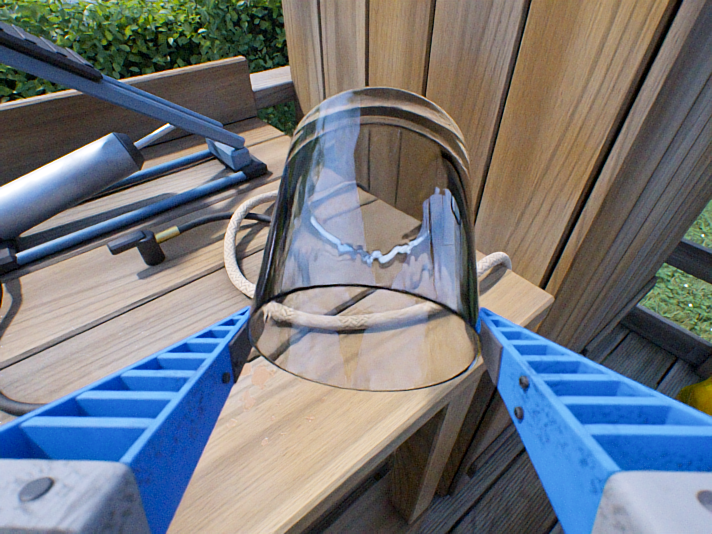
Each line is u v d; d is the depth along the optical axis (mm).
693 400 785
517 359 101
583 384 92
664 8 249
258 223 408
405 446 499
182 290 335
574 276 418
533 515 938
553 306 435
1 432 75
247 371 272
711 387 767
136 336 298
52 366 279
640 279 931
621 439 73
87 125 495
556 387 92
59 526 55
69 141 492
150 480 72
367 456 229
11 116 445
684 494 59
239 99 600
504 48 343
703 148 497
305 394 258
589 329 811
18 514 57
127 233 401
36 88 2043
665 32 263
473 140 412
